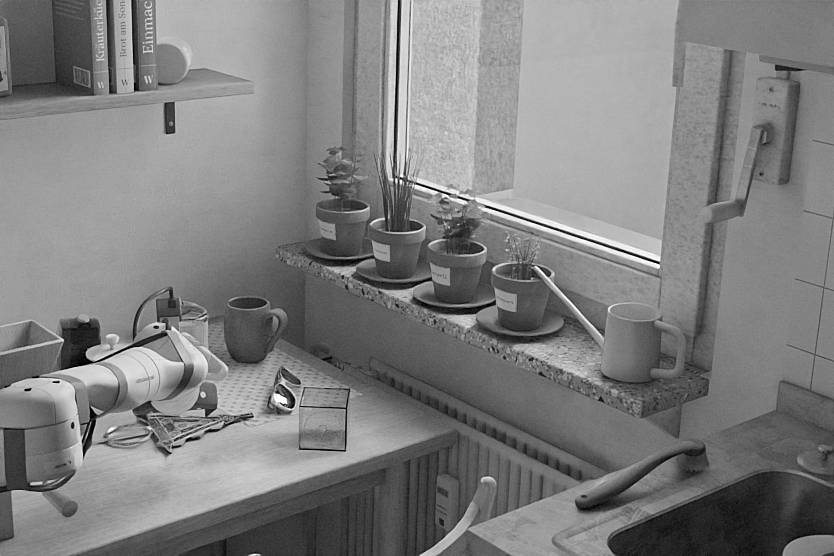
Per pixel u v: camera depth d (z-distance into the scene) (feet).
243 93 8.166
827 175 6.127
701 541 5.715
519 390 8.028
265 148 9.054
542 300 7.363
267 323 8.197
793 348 6.434
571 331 7.484
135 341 5.913
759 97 6.253
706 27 5.153
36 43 7.836
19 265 8.129
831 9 4.732
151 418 7.406
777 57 4.936
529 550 5.175
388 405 7.747
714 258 6.841
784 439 6.223
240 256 9.152
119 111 8.290
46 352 6.031
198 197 8.816
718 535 5.787
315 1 8.903
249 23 8.722
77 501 6.530
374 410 7.673
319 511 9.950
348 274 8.306
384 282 8.183
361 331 9.152
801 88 6.188
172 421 7.376
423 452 7.353
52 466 4.910
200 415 7.527
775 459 5.999
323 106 9.038
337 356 9.106
